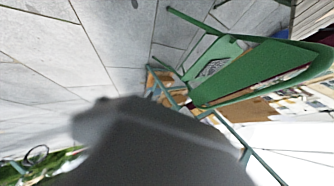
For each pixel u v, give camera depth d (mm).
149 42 549
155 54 663
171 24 491
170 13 438
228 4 499
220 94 289
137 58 637
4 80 459
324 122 1337
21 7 275
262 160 400
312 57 150
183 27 534
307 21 203
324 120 1334
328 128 1267
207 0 442
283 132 1592
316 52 148
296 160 1172
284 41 188
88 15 344
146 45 562
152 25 461
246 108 1284
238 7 538
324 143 1162
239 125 2374
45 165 3680
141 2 362
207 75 602
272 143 1537
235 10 550
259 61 202
